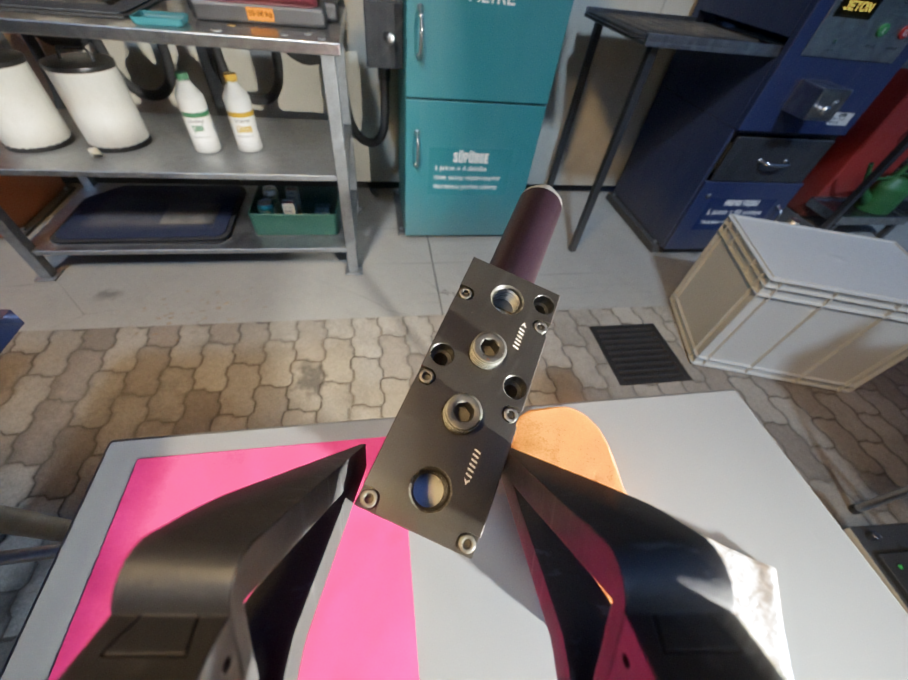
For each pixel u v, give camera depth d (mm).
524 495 113
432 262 1723
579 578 98
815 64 1326
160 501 394
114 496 394
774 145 1541
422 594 361
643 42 1238
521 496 120
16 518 424
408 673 322
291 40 998
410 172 1589
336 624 340
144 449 429
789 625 371
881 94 1939
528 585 374
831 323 1211
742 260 1278
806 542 426
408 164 1562
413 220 1762
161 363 1235
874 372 1327
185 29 969
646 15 1591
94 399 1130
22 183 1615
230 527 71
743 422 528
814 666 351
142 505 390
